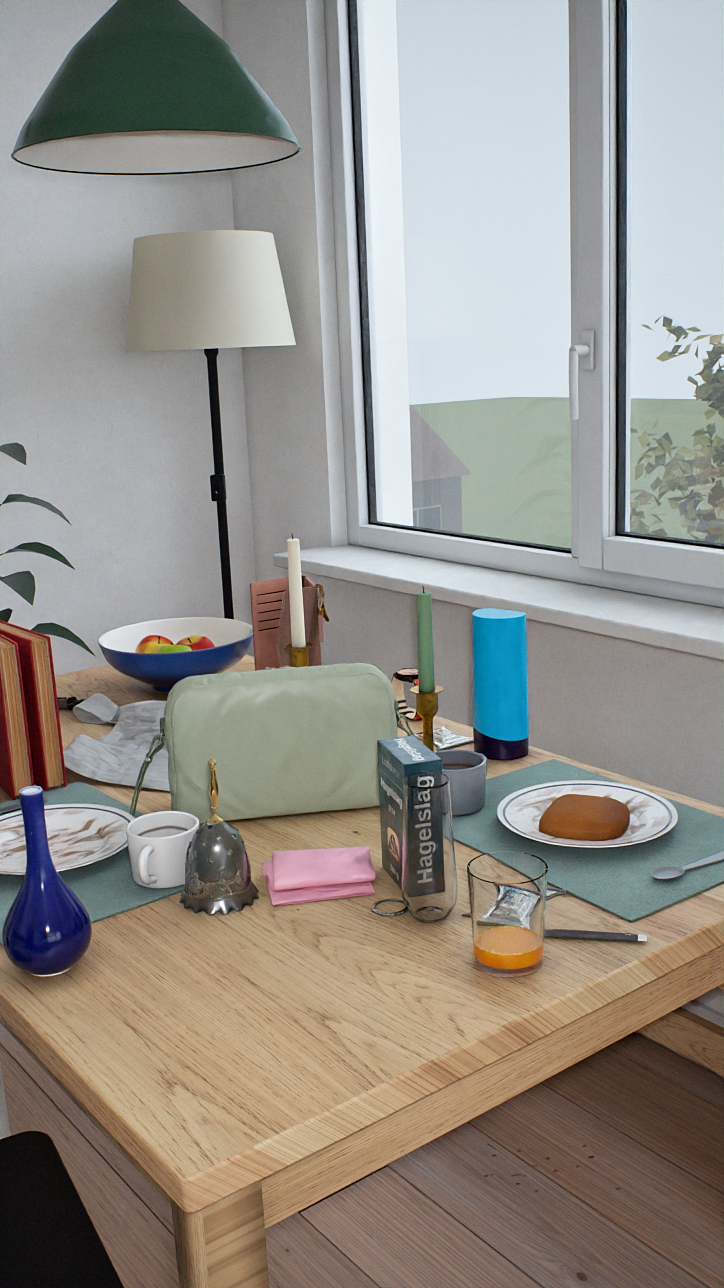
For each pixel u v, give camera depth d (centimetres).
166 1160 88.0
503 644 165.2
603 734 231.3
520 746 169.2
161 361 295.1
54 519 285.2
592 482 225.6
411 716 189.5
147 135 158.6
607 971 111.7
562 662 236.7
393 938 119.8
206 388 303.7
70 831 148.4
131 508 296.7
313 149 270.5
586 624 209.3
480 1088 108.9
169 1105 94.5
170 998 110.3
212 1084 97.0
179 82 132.0
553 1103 215.7
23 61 263.3
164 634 224.1
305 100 269.6
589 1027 117.0
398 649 277.7
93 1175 201.5
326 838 144.9
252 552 319.7
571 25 213.3
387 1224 187.5
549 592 229.1
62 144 153.3
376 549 285.1
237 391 309.1
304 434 292.4
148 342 260.0
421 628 160.5
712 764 211.8
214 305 255.7
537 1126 209.6
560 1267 176.9
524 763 167.5
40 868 113.5
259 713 147.9
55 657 291.0
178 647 206.5
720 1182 193.2
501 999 107.8
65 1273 117.5
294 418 294.5
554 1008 107.0
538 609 218.0
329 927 122.6
